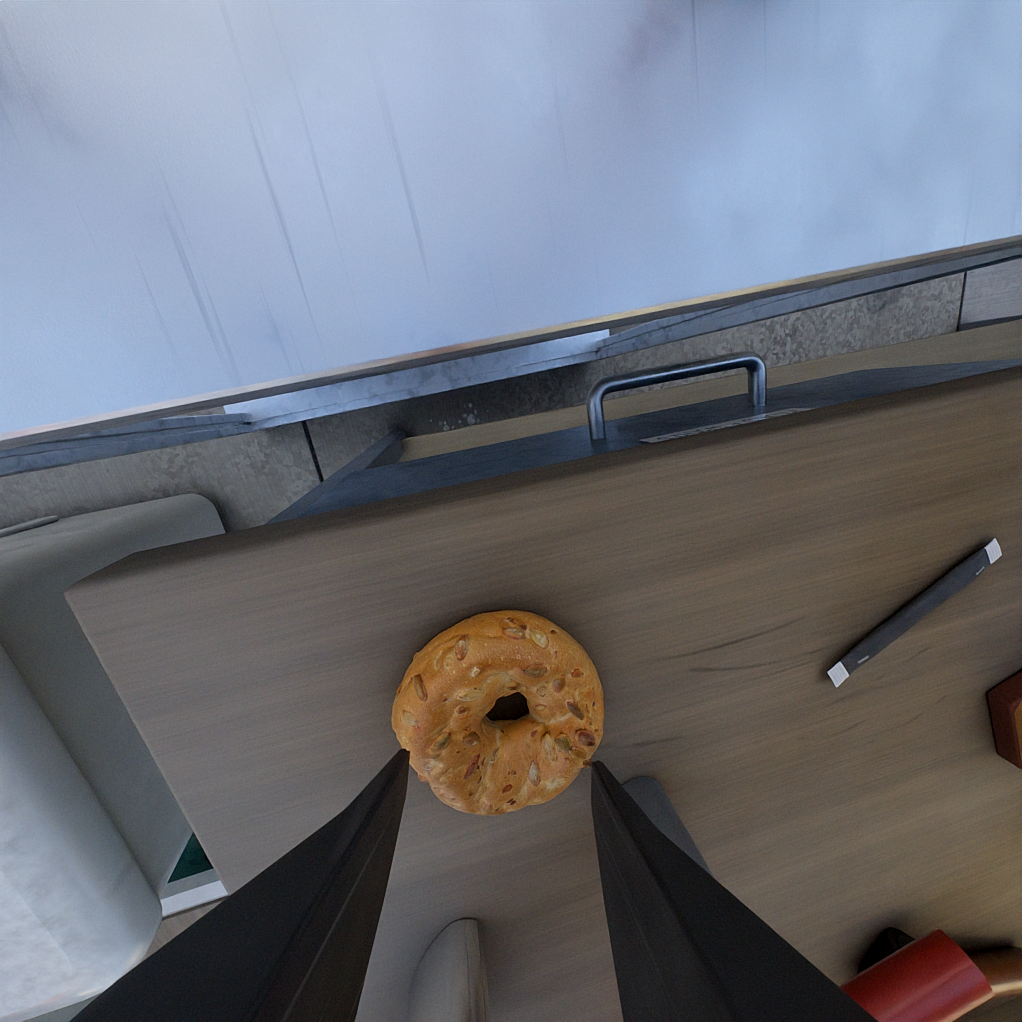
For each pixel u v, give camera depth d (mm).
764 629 188
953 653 217
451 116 93
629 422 322
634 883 74
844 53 105
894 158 114
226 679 148
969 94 113
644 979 68
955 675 222
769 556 178
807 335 1089
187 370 96
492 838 191
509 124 95
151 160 85
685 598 176
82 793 468
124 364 94
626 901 77
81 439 414
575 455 231
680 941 58
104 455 429
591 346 845
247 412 761
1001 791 260
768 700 201
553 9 91
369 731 164
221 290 93
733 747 205
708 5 96
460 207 98
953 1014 115
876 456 175
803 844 236
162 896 1348
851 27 103
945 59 109
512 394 988
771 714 204
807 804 227
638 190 104
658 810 181
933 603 195
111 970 480
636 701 185
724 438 170
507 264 103
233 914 55
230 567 138
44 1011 477
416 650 159
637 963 71
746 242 112
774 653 193
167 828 588
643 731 191
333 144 90
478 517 149
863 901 263
